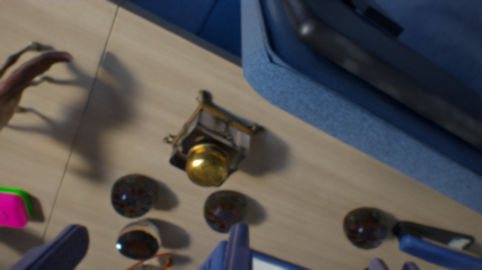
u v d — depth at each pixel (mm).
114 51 437
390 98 286
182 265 698
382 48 279
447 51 1213
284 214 604
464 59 1228
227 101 476
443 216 598
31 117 499
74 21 417
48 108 489
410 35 1183
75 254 232
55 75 459
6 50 440
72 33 425
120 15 411
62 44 434
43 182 573
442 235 614
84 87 468
